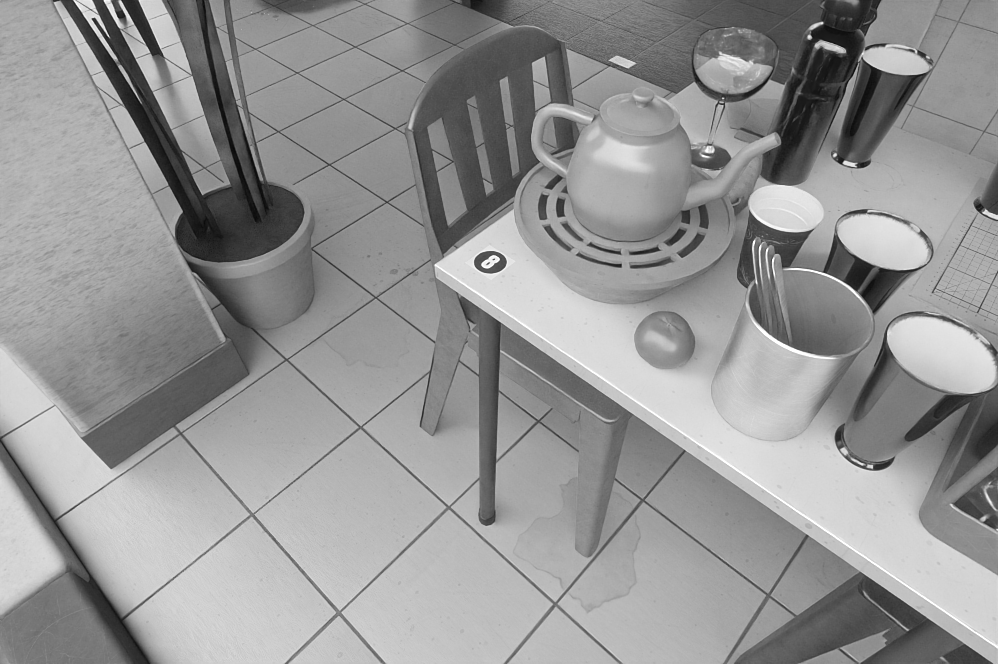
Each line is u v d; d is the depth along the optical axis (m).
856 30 0.759
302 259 1.619
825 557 1.325
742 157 0.640
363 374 1.631
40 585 1.205
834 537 0.579
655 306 0.759
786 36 2.798
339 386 1.607
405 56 2.697
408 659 1.204
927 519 0.570
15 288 1.104
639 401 0.672
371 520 1.380
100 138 1.079
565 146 1.260
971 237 0.830
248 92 2.516
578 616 1.252
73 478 1.447
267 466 1.465
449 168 2.191
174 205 2.069
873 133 0.879
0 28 0.905
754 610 1.258
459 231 1.127
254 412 1.559
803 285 0.612
